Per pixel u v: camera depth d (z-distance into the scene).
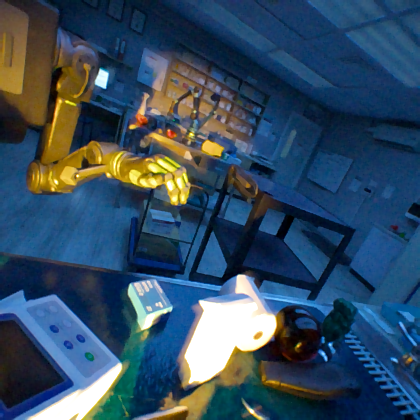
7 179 2.283
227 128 5.192
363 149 4.840
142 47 4.190
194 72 4.569
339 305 0.483
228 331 0.309
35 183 0.634
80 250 1.857
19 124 0.550
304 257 3.830
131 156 0.489
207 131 5.072
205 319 0.289
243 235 1.192
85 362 0.261
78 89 0.612
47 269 0.387
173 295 0.455
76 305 0.353
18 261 0.377
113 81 4.271
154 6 4.011
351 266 4.060
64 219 2.111
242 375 0.366
